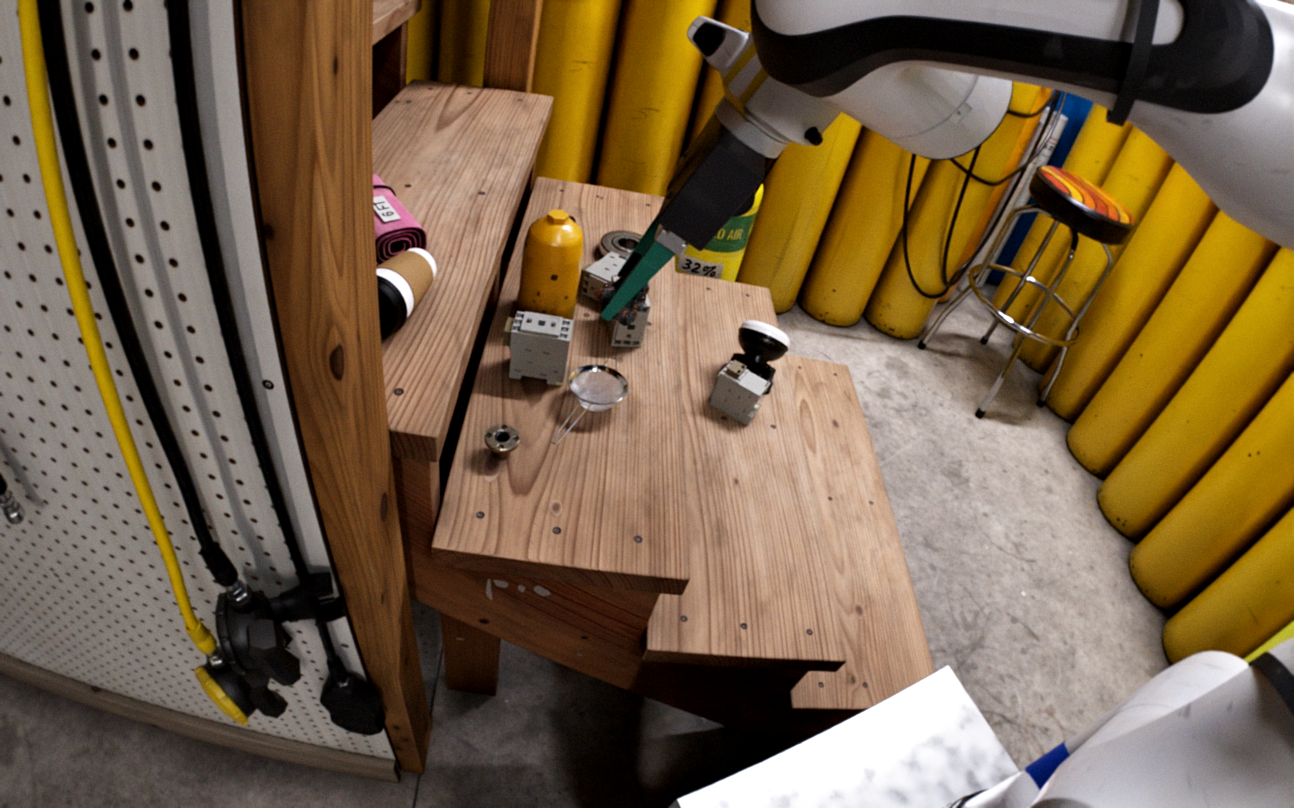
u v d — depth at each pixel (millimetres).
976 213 1924
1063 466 1927
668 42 1617
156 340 388
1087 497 1841
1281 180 191
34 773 810
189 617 488
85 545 572
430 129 1058
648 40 1623
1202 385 1469
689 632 887
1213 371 1434
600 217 1293
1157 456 1607
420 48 1663
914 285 2047
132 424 443
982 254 2501
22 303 365
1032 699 1306
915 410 1983
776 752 1158
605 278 1058
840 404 1586
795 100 429
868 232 1981
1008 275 2450
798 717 1107
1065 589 1558
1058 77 230
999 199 2204
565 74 1679
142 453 466
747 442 1175
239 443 453
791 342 2112
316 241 348
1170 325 1605
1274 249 1310
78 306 299
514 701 1150
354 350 440
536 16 1174
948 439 1913
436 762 1039
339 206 362
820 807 615
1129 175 1803
